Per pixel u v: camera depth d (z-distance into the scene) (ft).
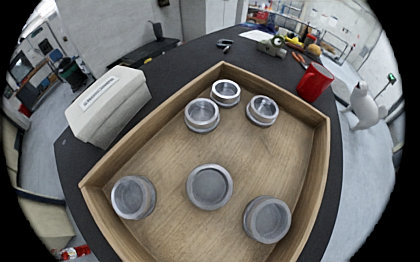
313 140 0.623
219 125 0.722
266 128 0.703
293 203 0.437
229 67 0.880
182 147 0.643
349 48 9.427
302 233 0.262
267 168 0.560
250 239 0.366
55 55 4.131
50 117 4.325
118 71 0.721
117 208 0.370
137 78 0.674
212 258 0.324
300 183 0.491
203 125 0.629
